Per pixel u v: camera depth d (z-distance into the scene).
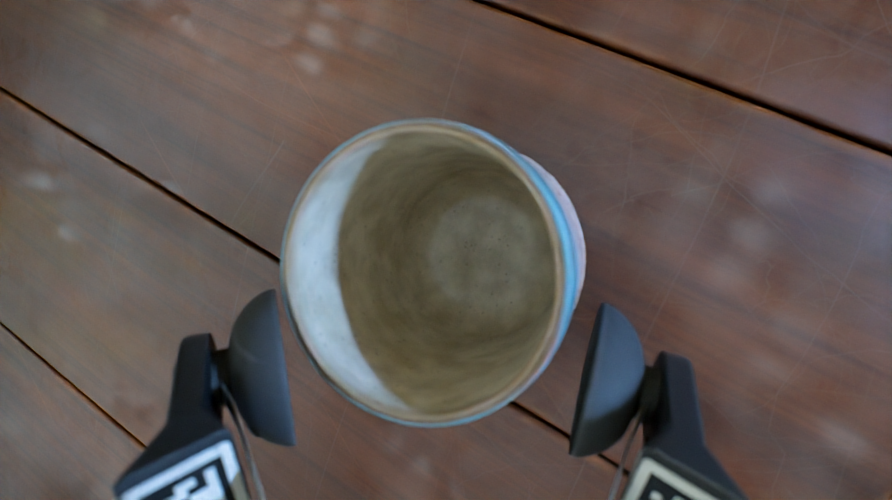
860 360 0.167
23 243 0.315
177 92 0.262
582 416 0.099
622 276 0.192
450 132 0.105
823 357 0.171
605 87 0.189
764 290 0.176
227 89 0.251
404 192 0.171
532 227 0.189
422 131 0.108
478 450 0.217
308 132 0.236
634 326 0.191
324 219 0.132
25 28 0.301
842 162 0.165
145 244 0.277
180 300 0.271
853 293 0.166
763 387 0.178
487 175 0.186
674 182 0.183
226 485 0.086
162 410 0.281
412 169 0.154
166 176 0.269
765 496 0.179
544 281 0.187
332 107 0.231
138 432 0.290
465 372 0.143
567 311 0.099
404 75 0.217
